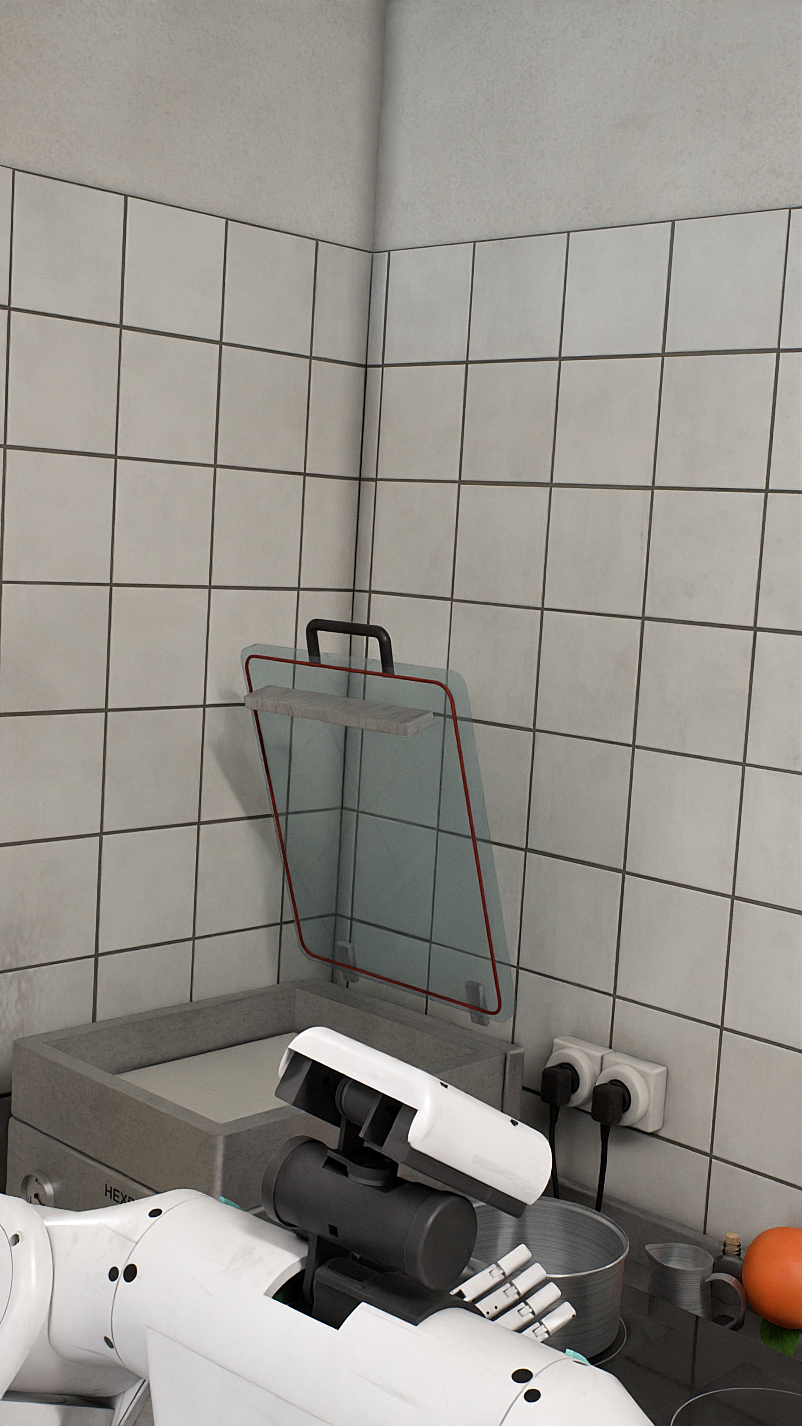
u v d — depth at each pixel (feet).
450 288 6.817
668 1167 6.222
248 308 6.665
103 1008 6.564
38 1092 5.803
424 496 6.966
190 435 6.531
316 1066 2.834
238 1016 6.607
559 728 6.506
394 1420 2.494
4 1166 6.312
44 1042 5.936
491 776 6.765
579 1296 4.881
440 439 6.889
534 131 6.500
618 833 6.324
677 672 6.105
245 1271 2.792
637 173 6.166
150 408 6.375
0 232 5.817
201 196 6.452
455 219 6.808
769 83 5.762
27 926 6.254
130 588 6.411
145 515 6.420
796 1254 5.480
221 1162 5.142
